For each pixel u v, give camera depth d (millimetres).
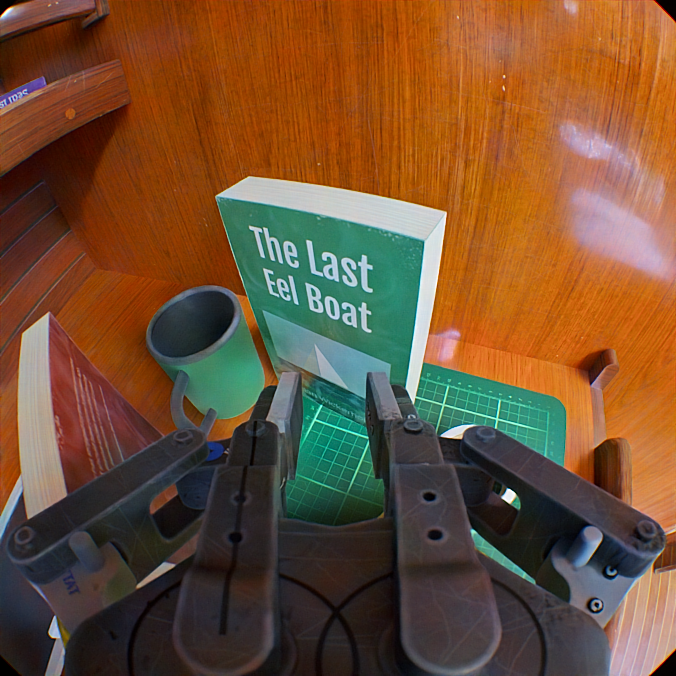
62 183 354
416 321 153
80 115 186
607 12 76
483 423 260
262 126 226
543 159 171
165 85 212
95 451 105
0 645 95
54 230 402
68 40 172
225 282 392
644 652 385
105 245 432
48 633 129
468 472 74
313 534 52
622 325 228
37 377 101
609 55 97
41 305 395
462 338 321
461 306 292
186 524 71
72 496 50
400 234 124
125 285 447
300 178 253
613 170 150
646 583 576
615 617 105
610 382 278
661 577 562
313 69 179
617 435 332
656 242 164
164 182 301
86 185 342
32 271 372
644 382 256
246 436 80
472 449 73
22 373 105
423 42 144
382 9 134
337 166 235
